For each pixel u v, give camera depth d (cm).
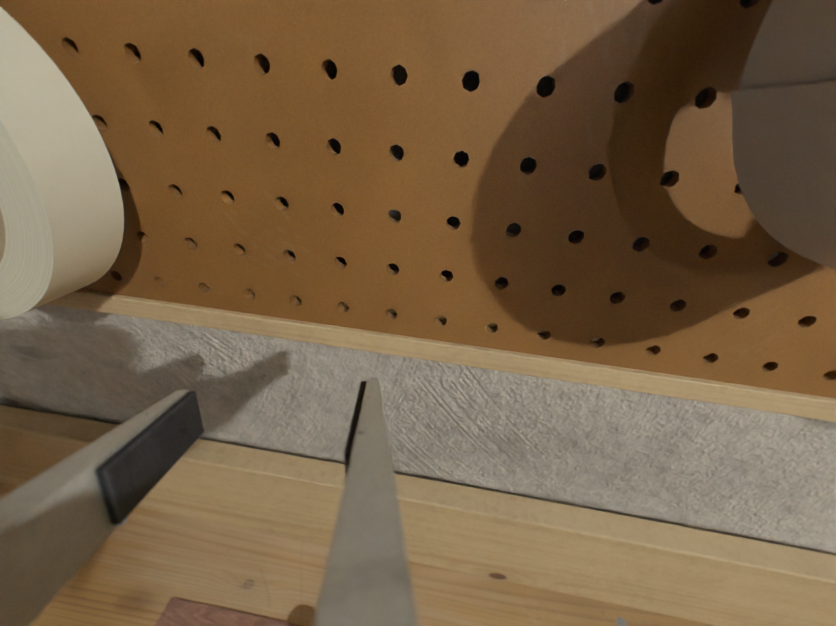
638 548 24.9
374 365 22.7
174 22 12.2
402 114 12.6
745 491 23.7
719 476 23.4
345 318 17.8
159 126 16.6
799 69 7.3
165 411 9.0
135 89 13.5
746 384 16.4
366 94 12.4
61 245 11.2
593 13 10.5
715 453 22.3
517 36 11.0
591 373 17.0
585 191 13.1
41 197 10.2
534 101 11.8
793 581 24.2
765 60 8.2
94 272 13.5
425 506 26.1
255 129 13.6
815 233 8.4
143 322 23.7
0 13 10.1
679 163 12.2
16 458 31.6
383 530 5.2
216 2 11.7
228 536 32.0
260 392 25.8
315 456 29.0
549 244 14.3
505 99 11.9
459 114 12.3
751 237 13.1
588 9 10.4
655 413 21.4
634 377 16.8
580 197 13.2
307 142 13.6
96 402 29.5
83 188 11.3
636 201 13.0
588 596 29.7
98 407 29.8
